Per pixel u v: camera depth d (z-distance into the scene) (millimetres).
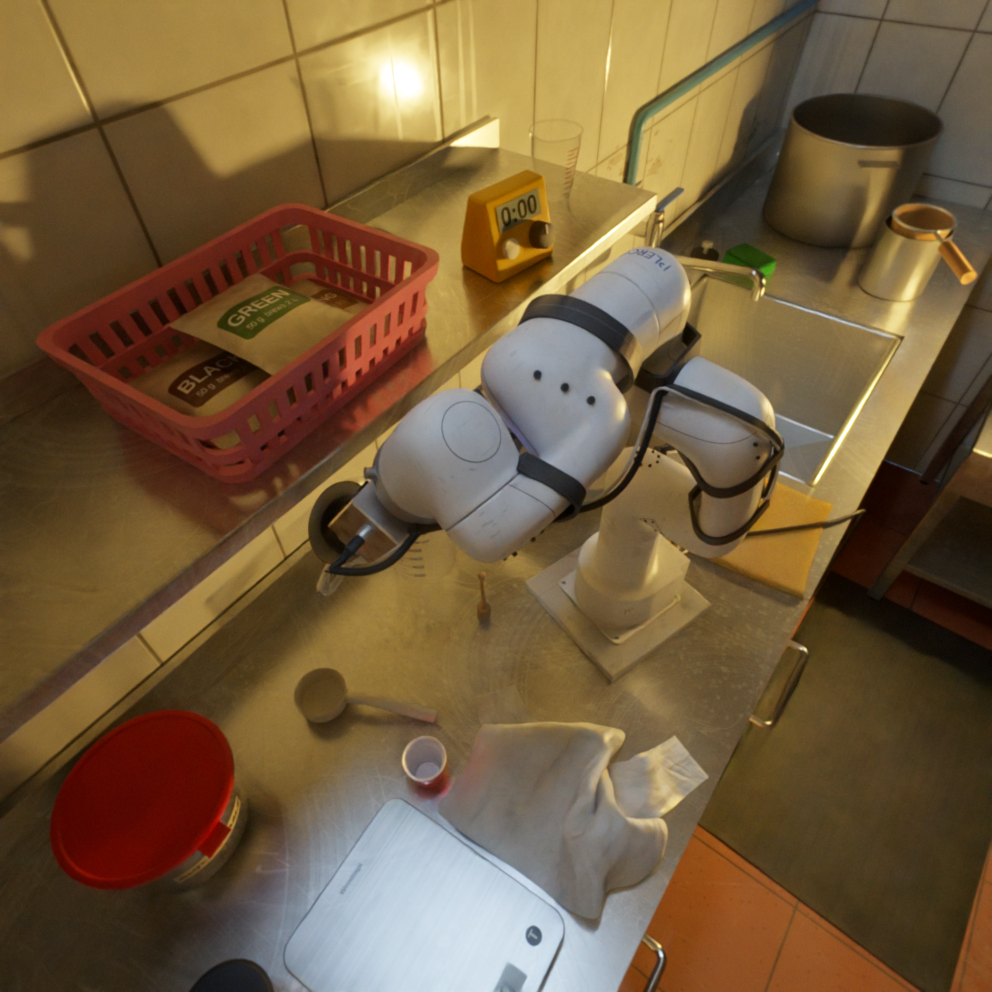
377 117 735
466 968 685
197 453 486
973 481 1555
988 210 1752
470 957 691
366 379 573
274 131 644
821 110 1703
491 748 816
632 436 1188
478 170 861
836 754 1684
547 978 698
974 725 1728
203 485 505
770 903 1479
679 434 578
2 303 524
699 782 820
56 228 531
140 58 527
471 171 859
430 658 936
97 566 458
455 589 1011
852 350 1477
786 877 1506
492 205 641
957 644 1880
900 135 1677
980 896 1489
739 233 1707
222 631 875
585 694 898
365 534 525
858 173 1519
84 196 537
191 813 695
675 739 855
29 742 732
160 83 546
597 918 732
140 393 460
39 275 536
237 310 549
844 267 1591
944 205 1776
